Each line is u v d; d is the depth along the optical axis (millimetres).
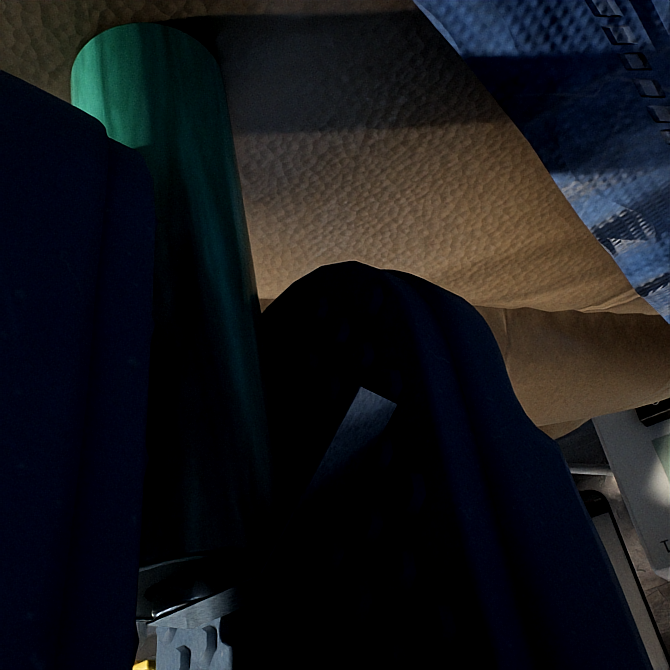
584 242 115
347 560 54
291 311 72
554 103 81
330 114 87
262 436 56
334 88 84
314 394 63
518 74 78
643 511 285
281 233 104
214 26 76
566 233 112
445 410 52
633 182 92
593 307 134
